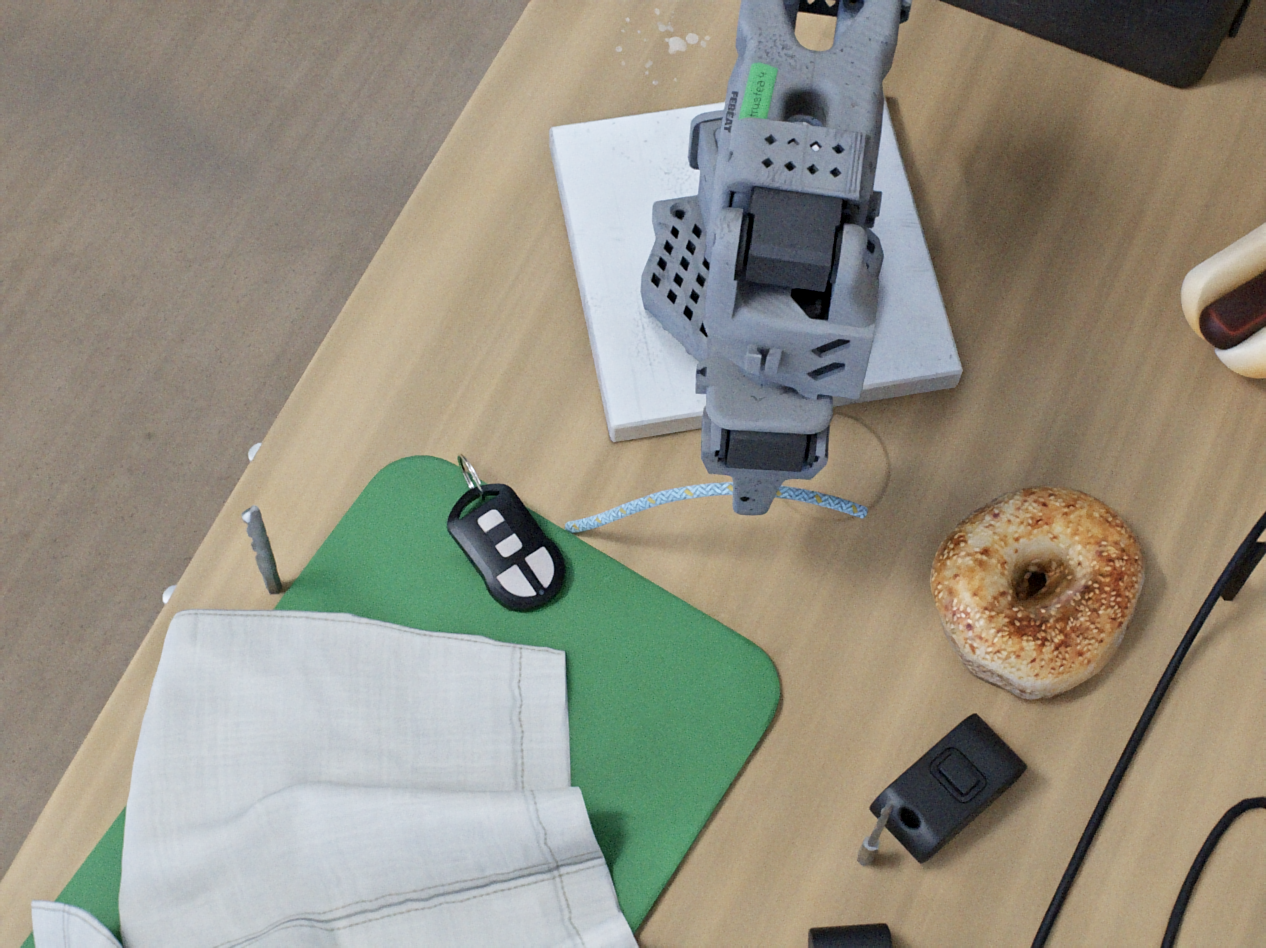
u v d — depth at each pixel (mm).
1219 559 1022
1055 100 1123
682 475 1031
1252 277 1044
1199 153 1113
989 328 1068
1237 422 1051
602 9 1136
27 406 1971
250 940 913
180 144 2088
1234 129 1120
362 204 2067
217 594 999
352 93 2117
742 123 829
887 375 1036
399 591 998
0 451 1953
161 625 992
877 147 910
